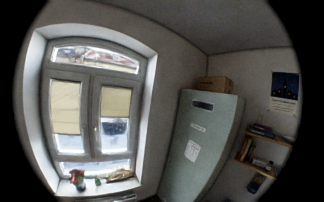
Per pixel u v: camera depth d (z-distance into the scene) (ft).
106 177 2.787
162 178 3.406
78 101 2.189
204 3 1.336
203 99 2.382
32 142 0.961
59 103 1.845
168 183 3.002
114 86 2.764
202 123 2.312
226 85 2.259
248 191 1.309
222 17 1.548
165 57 2.754
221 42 2.637
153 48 2.495
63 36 1.584
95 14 1.493
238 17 1.312
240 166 2.095
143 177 2.940
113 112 2.807
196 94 2.608
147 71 3.121
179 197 2.309
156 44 2.526
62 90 1.883
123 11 1.835
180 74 3.179
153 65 2.761
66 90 1.925
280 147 1.124
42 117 1.526
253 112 2.190
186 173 2.397
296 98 0.925
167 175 3.161
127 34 2.041
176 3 1.541
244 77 2.558
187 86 3.455
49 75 1.555
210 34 2.418
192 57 3.440
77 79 2.066
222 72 3.386
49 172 1.240
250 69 2.340
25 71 0.822
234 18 1.404
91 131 2.476
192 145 2.463
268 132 1.365
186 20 2.085
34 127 1.151
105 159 2.775
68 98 2.003
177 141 3.039
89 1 1.294
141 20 2.152
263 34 1.325
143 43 2.314
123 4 1.651
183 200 2.117
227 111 1.759
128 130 3.160
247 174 1.750
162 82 2.815
